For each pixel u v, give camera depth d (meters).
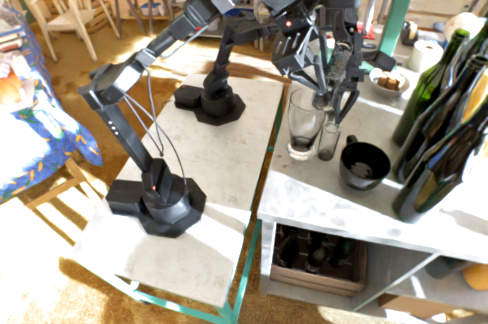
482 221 0.507
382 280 0.771
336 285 0.966
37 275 1.249
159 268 0.667
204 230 0.736
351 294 1.009
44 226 1.438
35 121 0.981
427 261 0.554
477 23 0.787
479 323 0.768
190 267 0.668
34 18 3.818
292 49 0.337
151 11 2.837
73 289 1.205
